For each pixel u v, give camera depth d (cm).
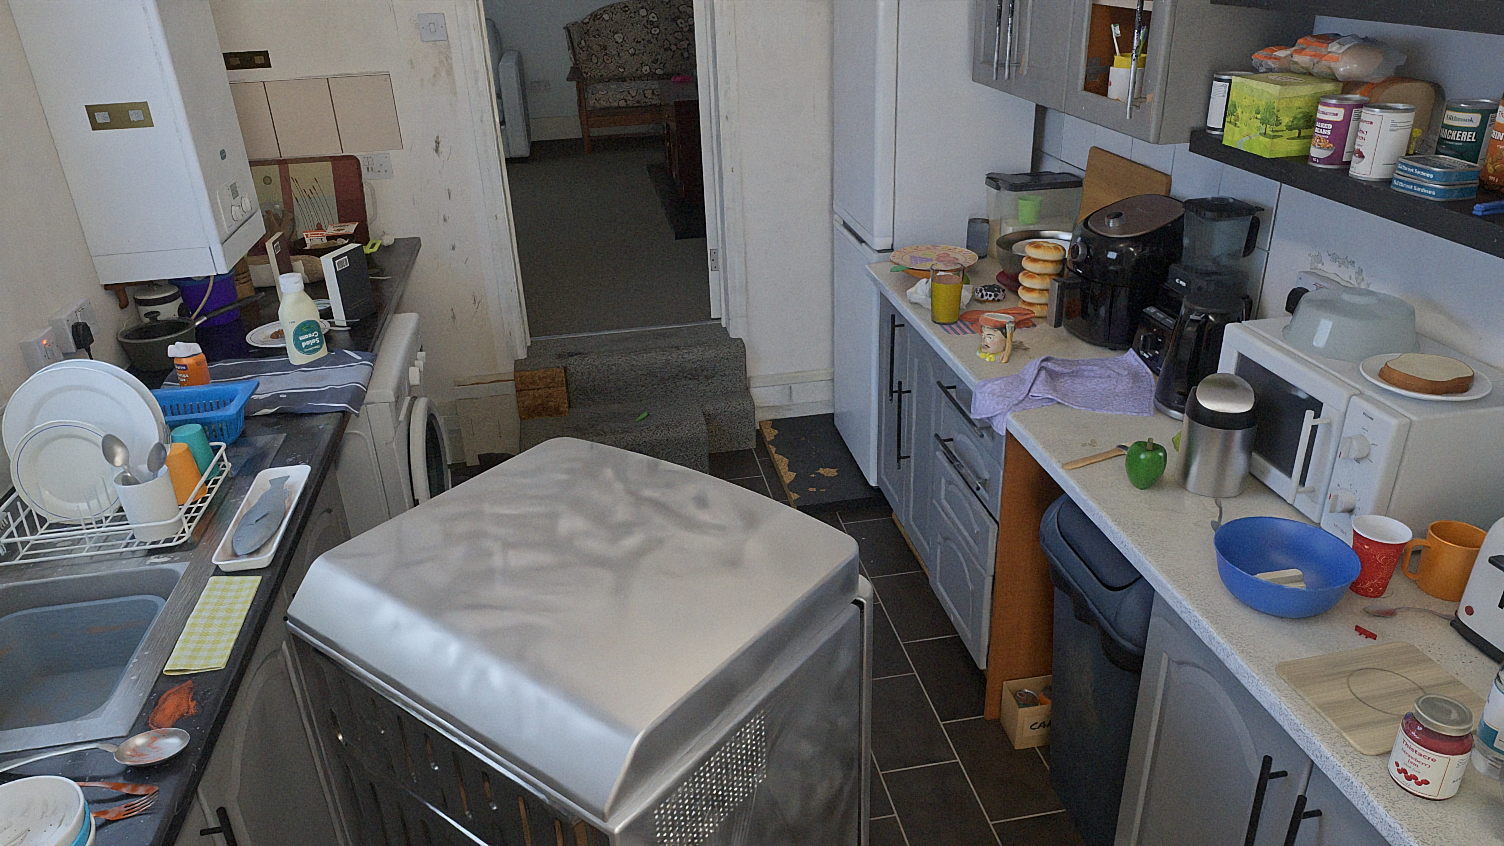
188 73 245.7
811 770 165.1
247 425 228.5
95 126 238.6
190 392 225.2
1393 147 161.6
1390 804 121.4
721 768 142.1
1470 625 145.6
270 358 263.9
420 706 147.6
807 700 158.0
